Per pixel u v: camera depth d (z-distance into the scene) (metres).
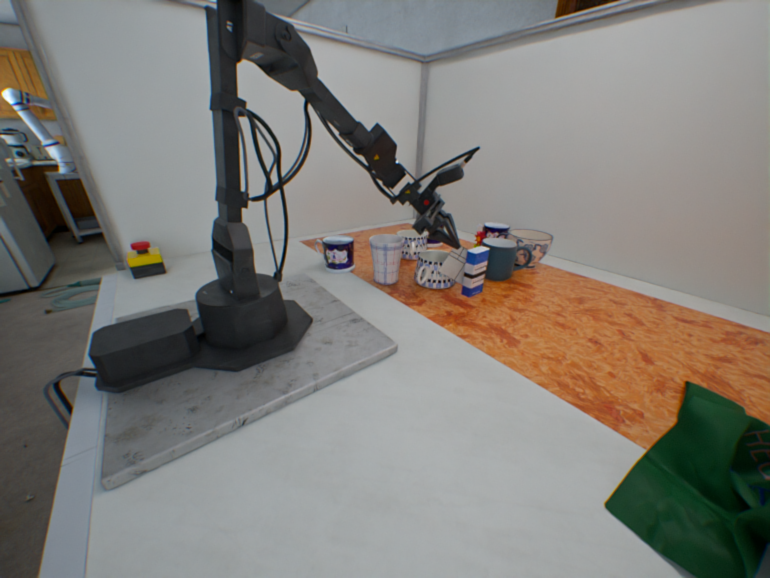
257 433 0.348
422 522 0.268
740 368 0.470
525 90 0.894
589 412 0.385
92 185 0.699
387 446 0.337
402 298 0.665
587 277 0.801
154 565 0.235
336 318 0.551
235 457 0.320
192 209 0.858
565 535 0.261
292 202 1.032
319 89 0.437
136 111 0.713
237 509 0.274
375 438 0.345
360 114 1.067
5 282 2.310
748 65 0.564
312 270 0.803
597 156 0.797
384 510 0.277
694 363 0.479
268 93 0.869
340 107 0.470
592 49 0.744
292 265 0.833
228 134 0.377
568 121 0.828
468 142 1.095
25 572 0.841
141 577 0.228
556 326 0.573
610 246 0.828
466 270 0.658
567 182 0.871
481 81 0.994
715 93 0.606
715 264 0.673
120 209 0.760
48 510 0.990
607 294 0.708
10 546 0.895
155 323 0.425
